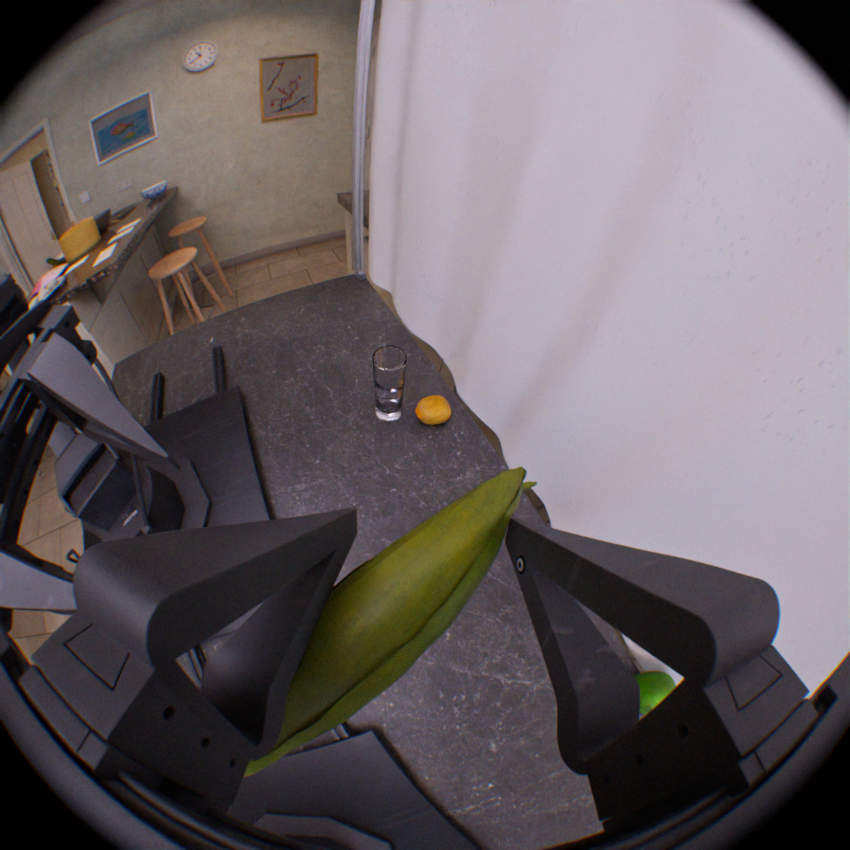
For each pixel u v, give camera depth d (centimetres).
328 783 16.9
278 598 6.1
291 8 56.7
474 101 23.3
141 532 24.4
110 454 22.6
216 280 206.4
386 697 26.9
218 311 182.7
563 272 26.2
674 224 13.8
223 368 50.9
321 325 60.8
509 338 37.0
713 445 17.0
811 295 6.9
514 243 28.7
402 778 18.6
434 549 7.8
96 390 6.3
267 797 13.5
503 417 46.4
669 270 16.1
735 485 16.1
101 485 20.8
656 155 12.2
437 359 76.9
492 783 19.6
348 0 64.7
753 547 14.9
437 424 49.9
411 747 23.0
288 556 5.2
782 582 11.2
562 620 5.9
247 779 14.6
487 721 25.6
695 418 18.5
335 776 17.8
